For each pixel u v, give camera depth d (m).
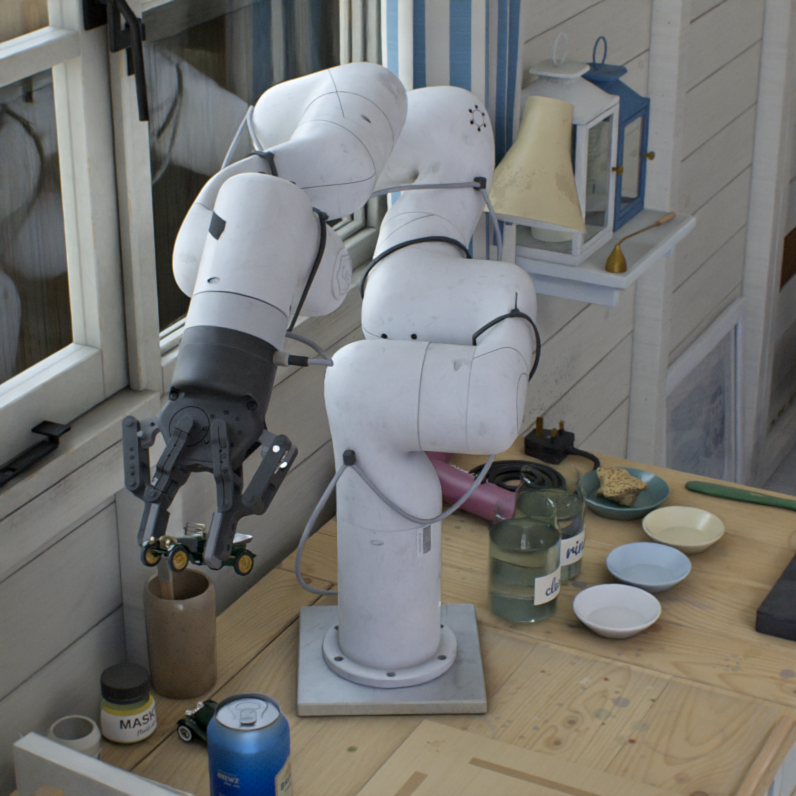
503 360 1.653
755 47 3.282
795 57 3.349
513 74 2.061
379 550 1.713
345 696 1.743
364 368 1.660
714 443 3.455
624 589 1.908
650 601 1.889
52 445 1.607
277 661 1.825
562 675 1.801
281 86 1.766
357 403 1.657
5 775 1.708
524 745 1.699
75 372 1.657
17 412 1.594
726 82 3.176
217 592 1.986
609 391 2.959
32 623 1.699
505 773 1.646
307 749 1.695
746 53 3.243
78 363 1.659
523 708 1.752
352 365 1.664
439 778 1.641
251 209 1.455
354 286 2.025
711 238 3.272
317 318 1.965
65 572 1.730
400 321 1.727
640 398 3.042
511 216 2.029
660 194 2.893
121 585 1.819
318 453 2.127
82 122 1.600
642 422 3.057
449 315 1.717
